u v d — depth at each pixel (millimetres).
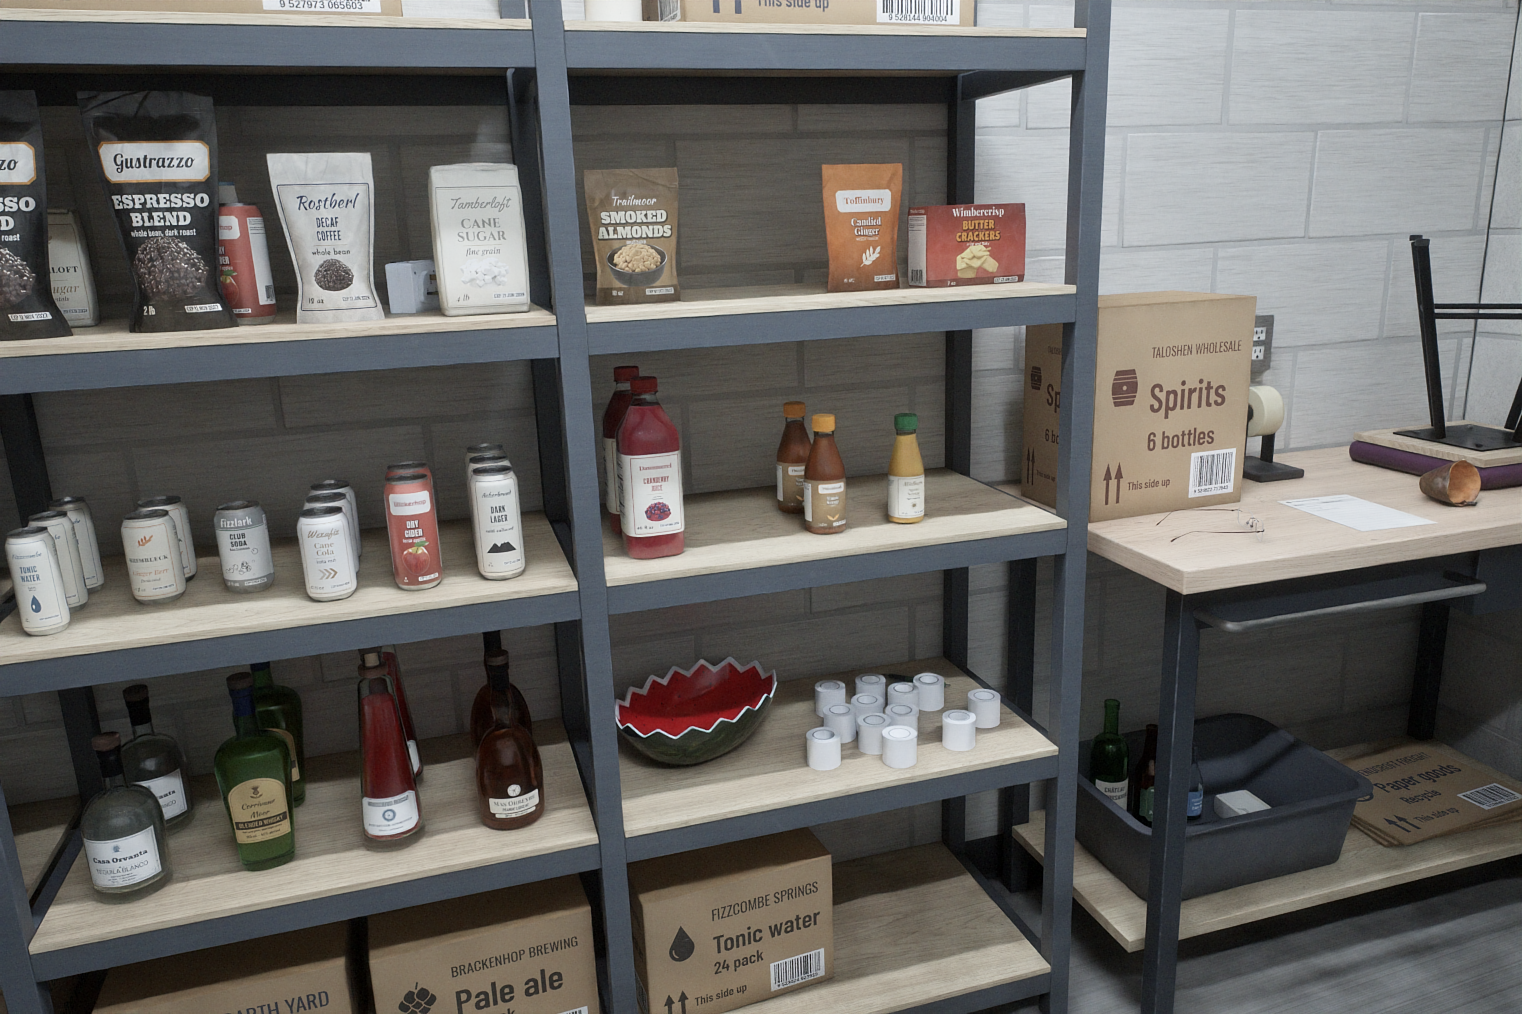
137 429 1719
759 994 1892
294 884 1540
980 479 2190
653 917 1775
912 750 1799
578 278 1432
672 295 1620
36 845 1666
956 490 1965
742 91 1853
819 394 2045
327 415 1796
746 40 1426
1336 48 2201
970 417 2104
